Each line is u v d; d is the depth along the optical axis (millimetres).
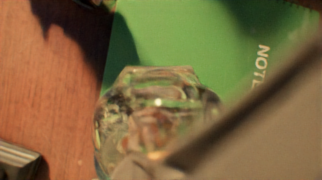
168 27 282
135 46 276
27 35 266
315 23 319
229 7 295
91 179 286
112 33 271
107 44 282
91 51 279
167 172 52
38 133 273
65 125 278
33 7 265
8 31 262
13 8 261
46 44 270
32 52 267
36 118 272
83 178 285
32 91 269
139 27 276
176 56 286
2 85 263
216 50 295
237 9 297
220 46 295
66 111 277
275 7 306
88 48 278
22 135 270
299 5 326
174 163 51
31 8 265
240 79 302
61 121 277
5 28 261
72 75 276
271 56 309
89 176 286
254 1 301
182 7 284
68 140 279
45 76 271
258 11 302
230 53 298
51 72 272
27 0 264
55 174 278
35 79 269
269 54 308
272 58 309
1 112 264
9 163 249
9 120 266
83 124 281
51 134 275
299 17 314
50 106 274
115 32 271
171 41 284
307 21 316
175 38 284
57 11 270
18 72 266
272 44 308
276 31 308
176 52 285
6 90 264
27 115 270
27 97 269
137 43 276
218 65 296
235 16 297
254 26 302
